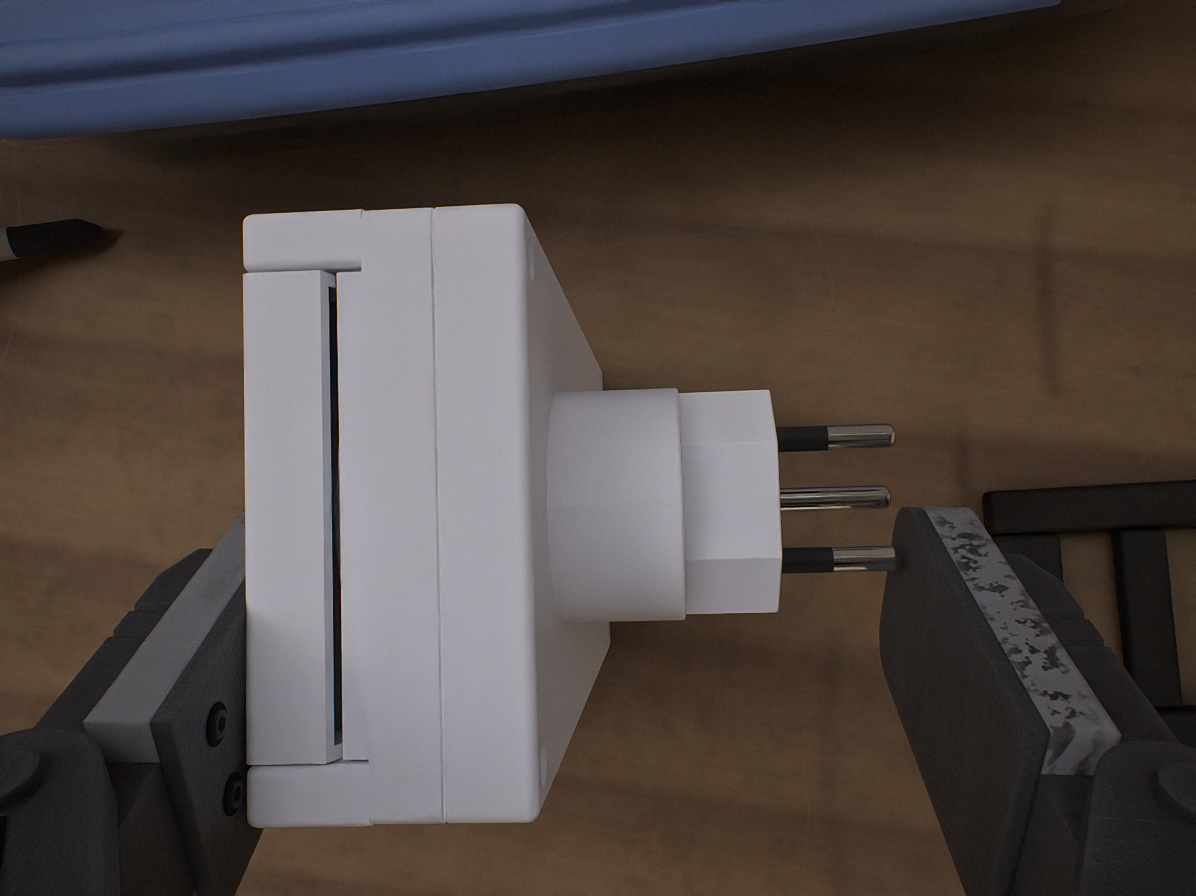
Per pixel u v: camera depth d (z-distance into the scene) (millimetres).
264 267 87
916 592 97
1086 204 186
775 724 184
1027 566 97
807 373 187
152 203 199
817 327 188
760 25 147
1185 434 182
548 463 96
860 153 189
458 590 84
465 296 85
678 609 100
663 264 191
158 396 196
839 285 188
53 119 155
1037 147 187
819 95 190
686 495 98
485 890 186
